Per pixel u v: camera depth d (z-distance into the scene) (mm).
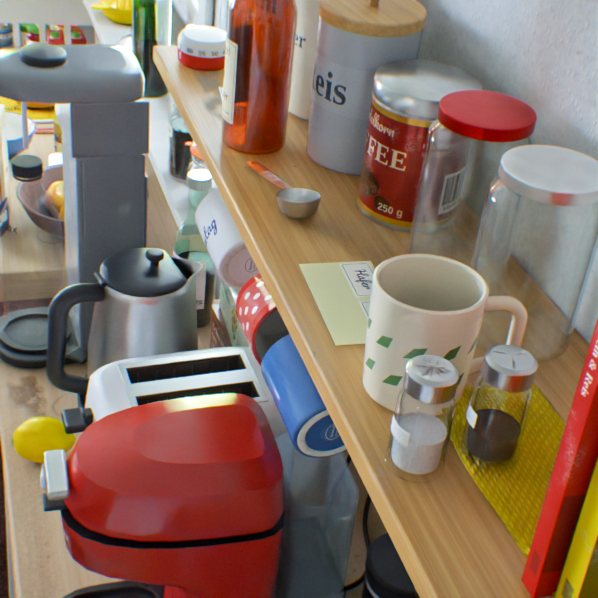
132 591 1190
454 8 1108
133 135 1403
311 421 976
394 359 782
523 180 810
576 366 886
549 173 824
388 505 729
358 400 819
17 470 1383
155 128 2121
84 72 1360
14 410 1477
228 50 1108
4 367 1552
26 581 1238
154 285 1356
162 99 2240
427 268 824
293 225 1034
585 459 616
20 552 1272
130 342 1375
